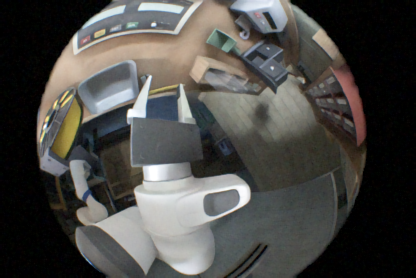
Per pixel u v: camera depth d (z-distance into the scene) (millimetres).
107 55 80
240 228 1552
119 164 1300
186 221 62
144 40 116
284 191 1706
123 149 1038
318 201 505
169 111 1868
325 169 437
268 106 1007
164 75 269
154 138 90
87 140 815
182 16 73
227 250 1008
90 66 60
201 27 141
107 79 139
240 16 84
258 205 2007
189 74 317
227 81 372
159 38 133
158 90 309
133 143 75
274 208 1464
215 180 105
